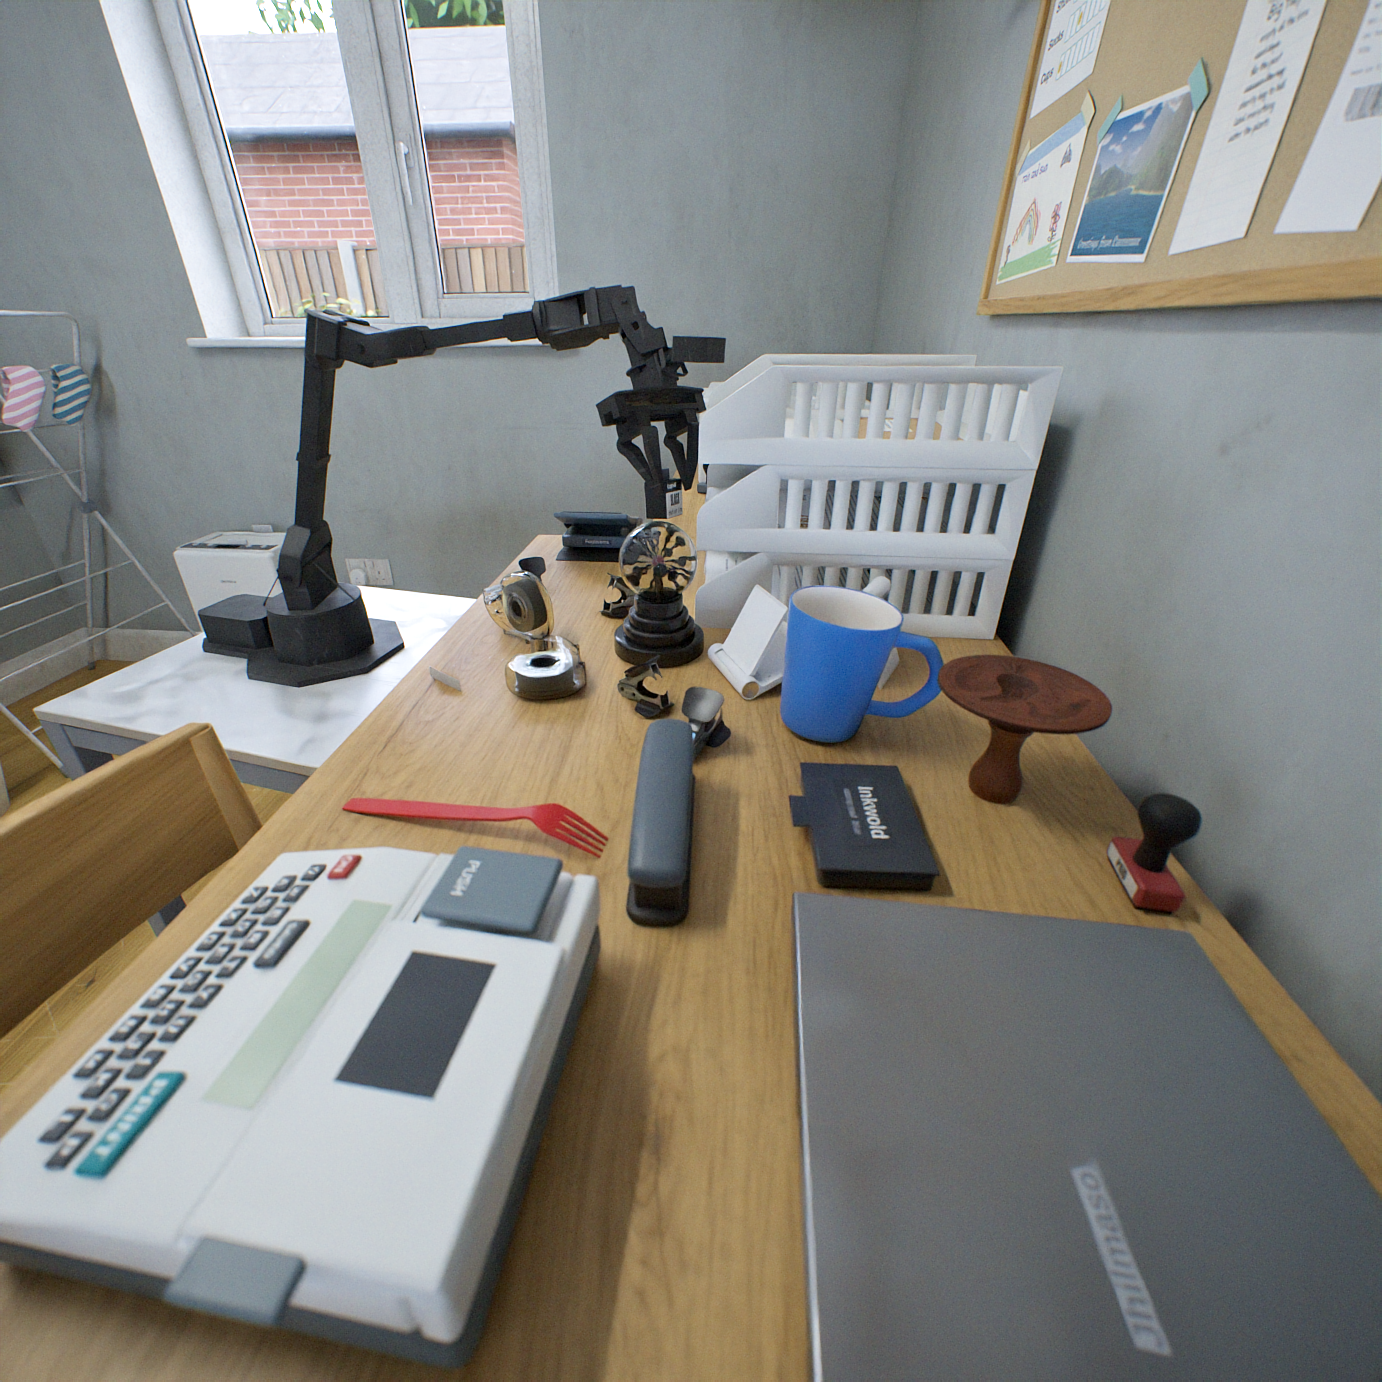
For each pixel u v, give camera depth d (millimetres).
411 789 503
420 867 351
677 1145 285
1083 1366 211
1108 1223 243
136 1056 271
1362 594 342
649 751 446
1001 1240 238
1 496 2046
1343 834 347
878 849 419
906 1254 234
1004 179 797
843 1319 220
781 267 1591
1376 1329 219
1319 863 359
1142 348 535
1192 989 326
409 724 584
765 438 656
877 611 554
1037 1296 225
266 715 798
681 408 793
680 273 1619
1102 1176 256
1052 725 415
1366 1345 216
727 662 650
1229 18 447
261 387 1855
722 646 671
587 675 663
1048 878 420
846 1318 220
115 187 1662
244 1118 241
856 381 624
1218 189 444
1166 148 501
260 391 1860
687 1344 231
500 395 1799
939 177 1133
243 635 933
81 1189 225
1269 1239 240
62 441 1993
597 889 344
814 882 419
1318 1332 219
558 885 340
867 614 561
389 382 1813
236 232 1829
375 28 1603
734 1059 318
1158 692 495
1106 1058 296
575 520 960
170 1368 228
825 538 699
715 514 699
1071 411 643
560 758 538
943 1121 272
